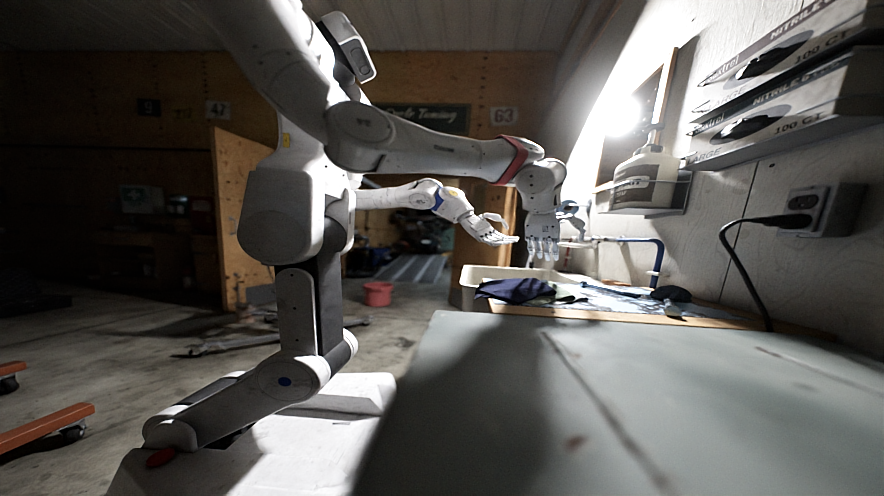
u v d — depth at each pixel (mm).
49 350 1523
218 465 537
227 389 563
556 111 1895
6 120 3146
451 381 193
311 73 303
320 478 520
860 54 329
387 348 1766
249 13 278
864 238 354
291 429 718
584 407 169
